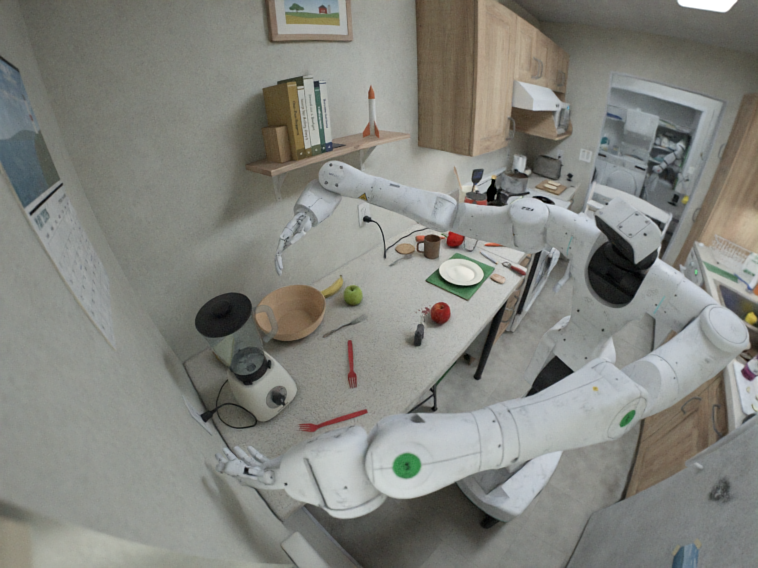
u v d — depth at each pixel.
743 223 1.163
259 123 0.829
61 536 0.076
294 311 1.156
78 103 0.429
